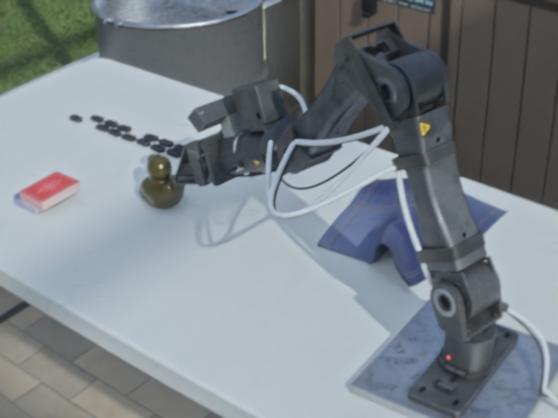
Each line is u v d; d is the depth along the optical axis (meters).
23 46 4.233
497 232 1.508
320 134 1.248
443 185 1.129
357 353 1.263
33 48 4.175
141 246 1.491
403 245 1.437
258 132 1.395
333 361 1.251
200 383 1.220
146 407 2.234
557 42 2.468
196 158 1.435
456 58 2.702
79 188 1.608
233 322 1.325
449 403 1.141
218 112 1.409
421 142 1.103
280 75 3.486
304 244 1.489
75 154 1.757
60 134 1.829
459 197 1.142
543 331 1.290
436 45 2.727
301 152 1.284
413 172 1.126
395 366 1.218
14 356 2.393
